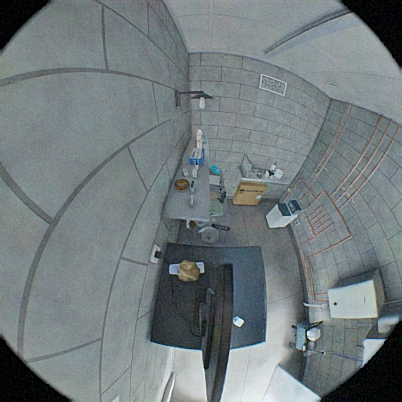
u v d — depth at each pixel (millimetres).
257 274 421
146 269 347
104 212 180
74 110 72
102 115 133
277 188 1973
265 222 1920
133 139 257
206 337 119
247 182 1886
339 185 653
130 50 97
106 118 146
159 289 391
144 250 349
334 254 559
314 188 1152
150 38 115
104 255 164
